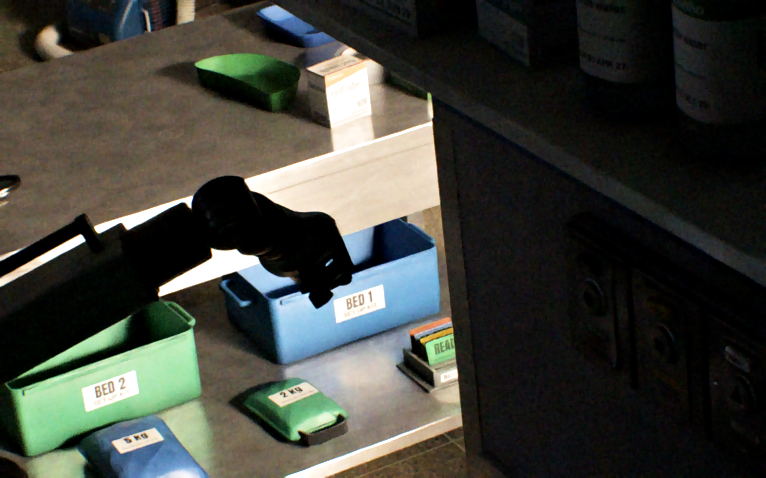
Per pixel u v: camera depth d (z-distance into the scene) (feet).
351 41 7.275
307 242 7.621
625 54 6.241
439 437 15.239
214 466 13.490
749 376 6.841
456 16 7.173
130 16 22.065
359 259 15.563
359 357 14.533
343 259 7.818
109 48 14.469
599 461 8.187
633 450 7.924
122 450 13.335
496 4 6.876
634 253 7.369
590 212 7.690
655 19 6.203
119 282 7.285
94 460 13.488
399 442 13.603
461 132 8.405
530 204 8.074
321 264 7.967
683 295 7.087
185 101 13.485
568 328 8.095
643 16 6.187
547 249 8.059
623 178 6.012
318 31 14.006
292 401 13.770
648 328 7.316
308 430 13.627
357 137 12.700
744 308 6.946
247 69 13.726
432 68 6.890
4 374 7.346
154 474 13.144
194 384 14.214
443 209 8.734
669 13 6.223
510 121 6.452
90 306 7.302
